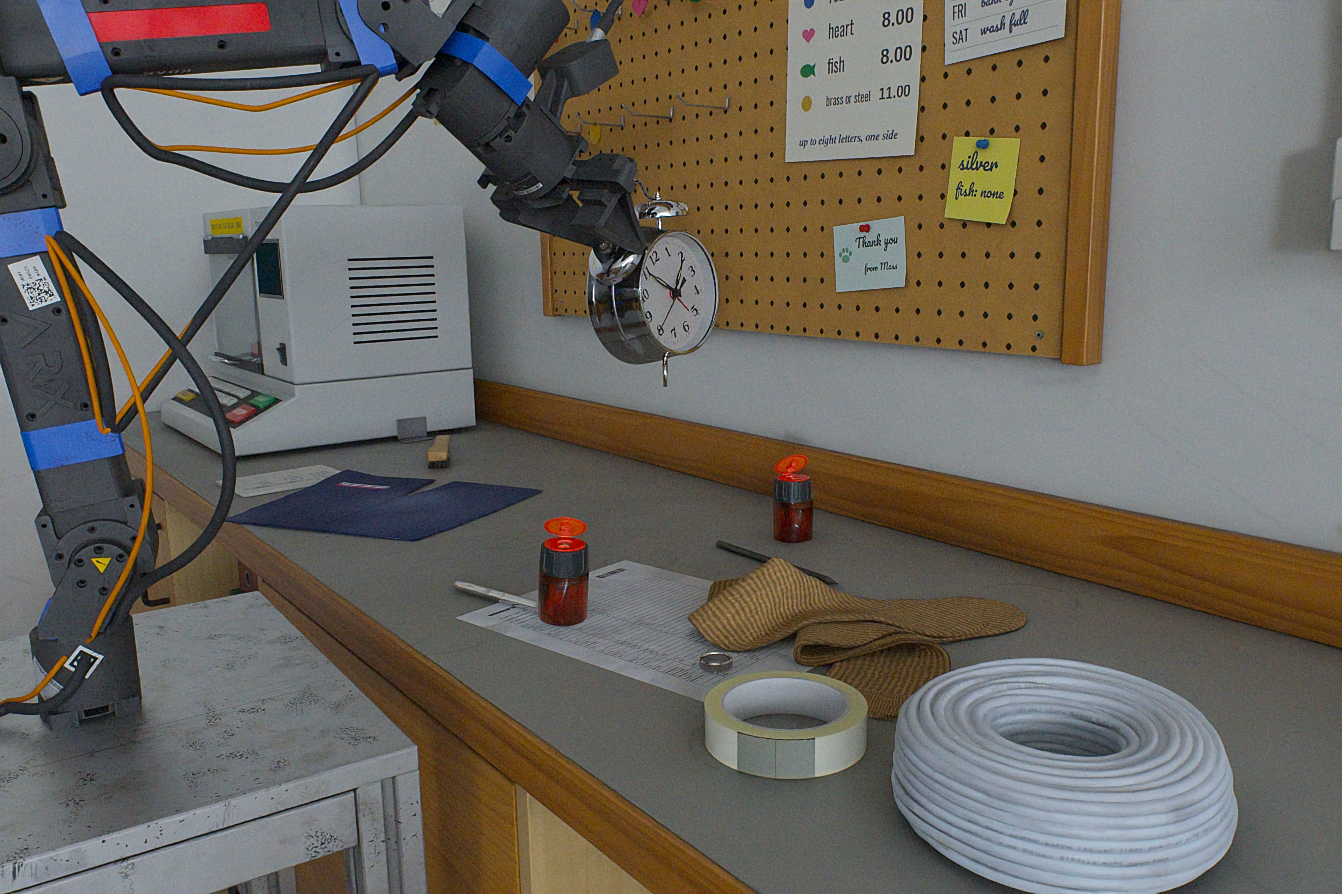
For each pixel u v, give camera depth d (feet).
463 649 2.793
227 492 2.118
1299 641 2.734
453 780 2.798
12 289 2.151
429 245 5.672
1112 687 2.024
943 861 1.812
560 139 2.601
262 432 5.302
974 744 1.834
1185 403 2.968
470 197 6.228
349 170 2.516
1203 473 2.952
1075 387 3.235
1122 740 1.892
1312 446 2.717
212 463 5.237
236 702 2.417
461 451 5.411
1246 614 2.853
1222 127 2.795
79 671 2.273
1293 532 2.781
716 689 2.314
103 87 2.131
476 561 3.555
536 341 5.823
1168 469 3.032
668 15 4.446
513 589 3.263
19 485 6.576
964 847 1.751
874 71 3.603
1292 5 2.626
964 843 1.755
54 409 2.214
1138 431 3.090
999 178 3.267
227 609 3.035
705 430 4.635
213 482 4.817
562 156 2.599
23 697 2.309
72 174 6.509
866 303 3.769
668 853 1.904
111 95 2.154
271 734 2.256
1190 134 2.863
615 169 2.513
